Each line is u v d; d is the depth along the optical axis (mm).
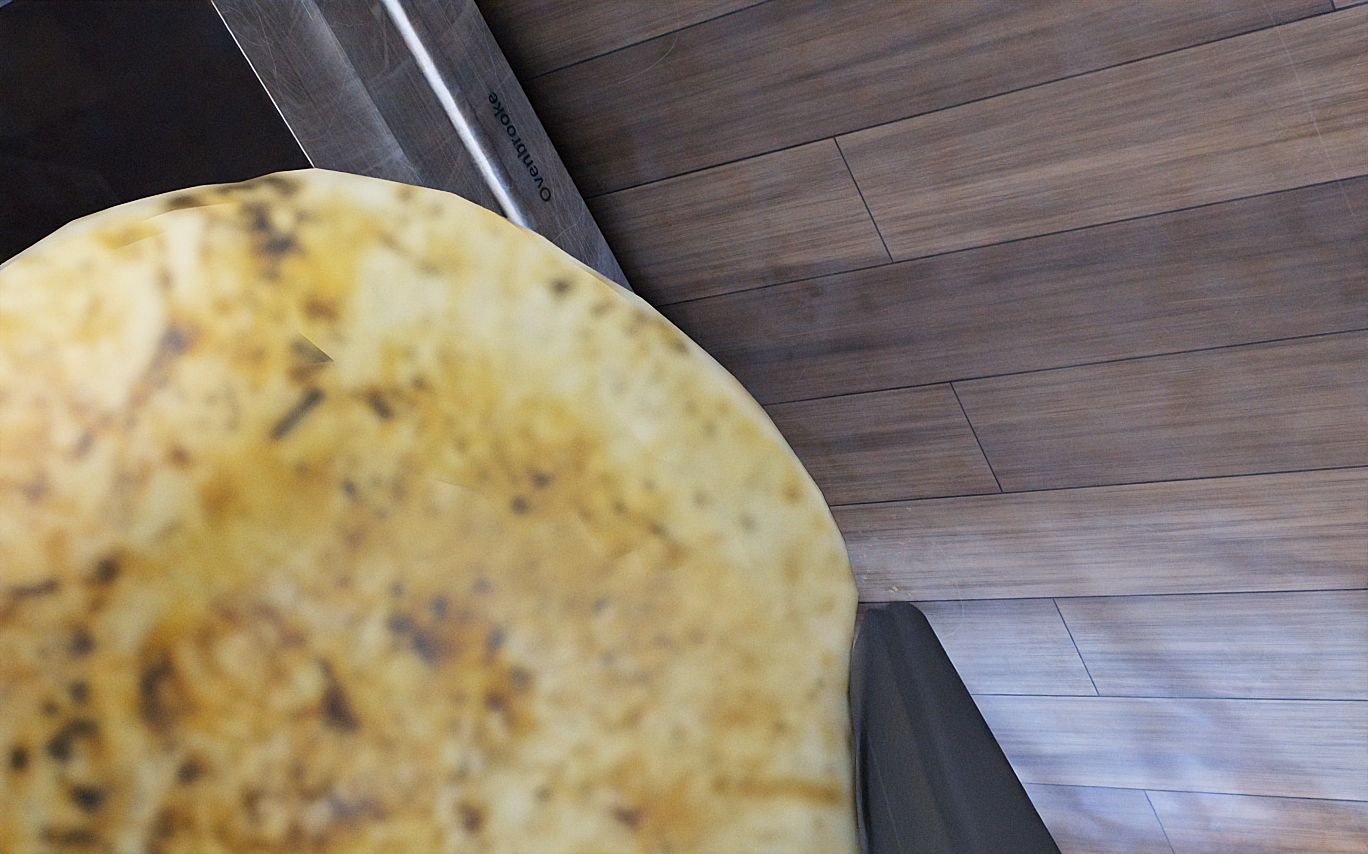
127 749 91
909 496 1665
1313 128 1229
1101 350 1443
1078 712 1727
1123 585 1591
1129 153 1317
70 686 90
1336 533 1432
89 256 89
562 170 1550
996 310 1474
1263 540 1476
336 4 1379
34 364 87
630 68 1521
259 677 94
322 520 96
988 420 1554
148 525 93
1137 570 1571
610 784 93
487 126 1488
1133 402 1458
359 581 96
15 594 89
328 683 94
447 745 94
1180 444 1459
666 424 94
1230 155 1275
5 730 88
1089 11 1264
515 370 95
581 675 95
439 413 96
